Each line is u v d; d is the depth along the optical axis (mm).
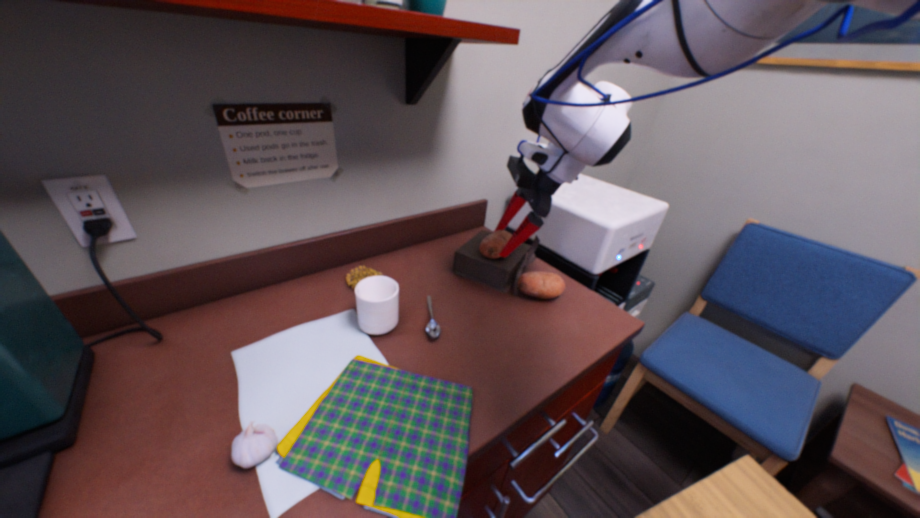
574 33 931
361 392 509
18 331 383
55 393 412
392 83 697
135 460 414
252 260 680
